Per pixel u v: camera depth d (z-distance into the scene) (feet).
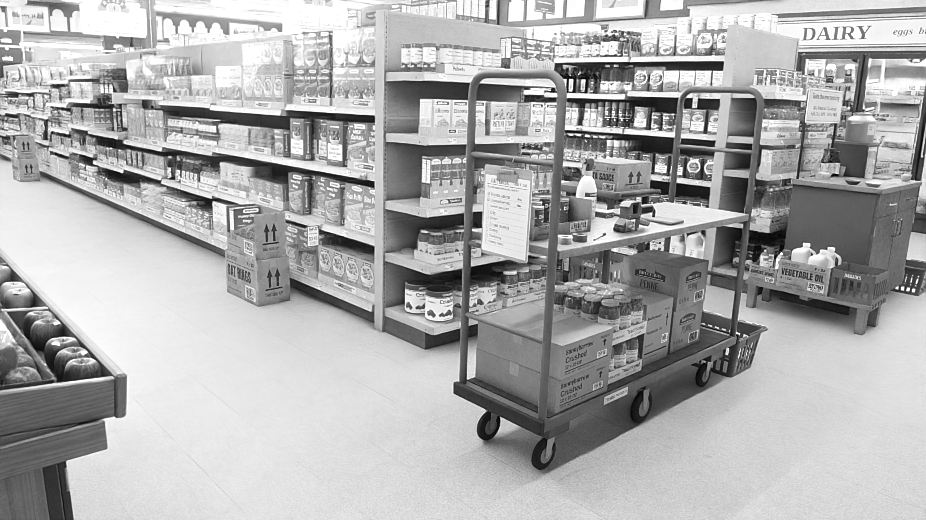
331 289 14.516
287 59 15.625
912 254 22.494
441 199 12.245
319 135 15.284
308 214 15.750
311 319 13.982
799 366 12.255
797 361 12.498
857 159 16.832
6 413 4.077
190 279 16.616
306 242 15.312
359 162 13.806
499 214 7.939
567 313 9.376
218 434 9.142
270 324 13.591
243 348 12.265
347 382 10.976
